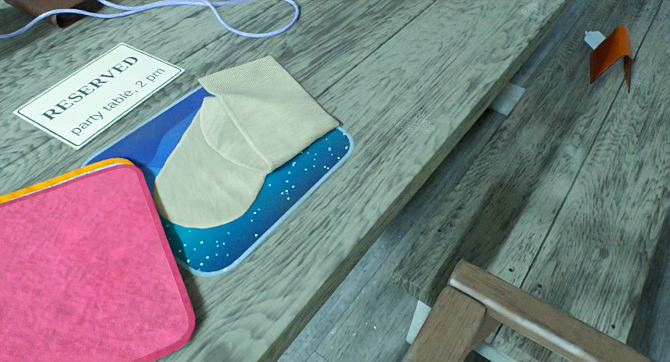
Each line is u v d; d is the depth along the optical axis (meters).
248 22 0.634
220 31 0.618
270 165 0.448
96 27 0.616
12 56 0.570
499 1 0.691
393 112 0.524
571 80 1.066
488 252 0.760
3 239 0.391
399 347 1.121
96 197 0.422
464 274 0.427
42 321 0.346
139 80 0.543
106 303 0.357
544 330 0.395
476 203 0.826
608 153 0.916
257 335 0.354
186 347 0.346
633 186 0.862
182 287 0.368
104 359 0.330
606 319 0.689
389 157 0.479
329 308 1.180
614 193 0.849
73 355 0.330
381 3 0.678
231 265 0.391
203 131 0.487
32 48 0.582
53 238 0.394
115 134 0.488
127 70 0.554
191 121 0.503
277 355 0.373
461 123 0.520
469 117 0.539
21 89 0.530
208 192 0.437
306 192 0.444
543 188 0.853
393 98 0.540
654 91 1.050
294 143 0.468
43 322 0.345
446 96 0.545
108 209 0.414
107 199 0.420
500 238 0.779
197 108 0.516
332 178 0.458
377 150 0.485
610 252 0.766
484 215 0.809
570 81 1.064
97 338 0.339
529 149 0.917
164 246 0.391
